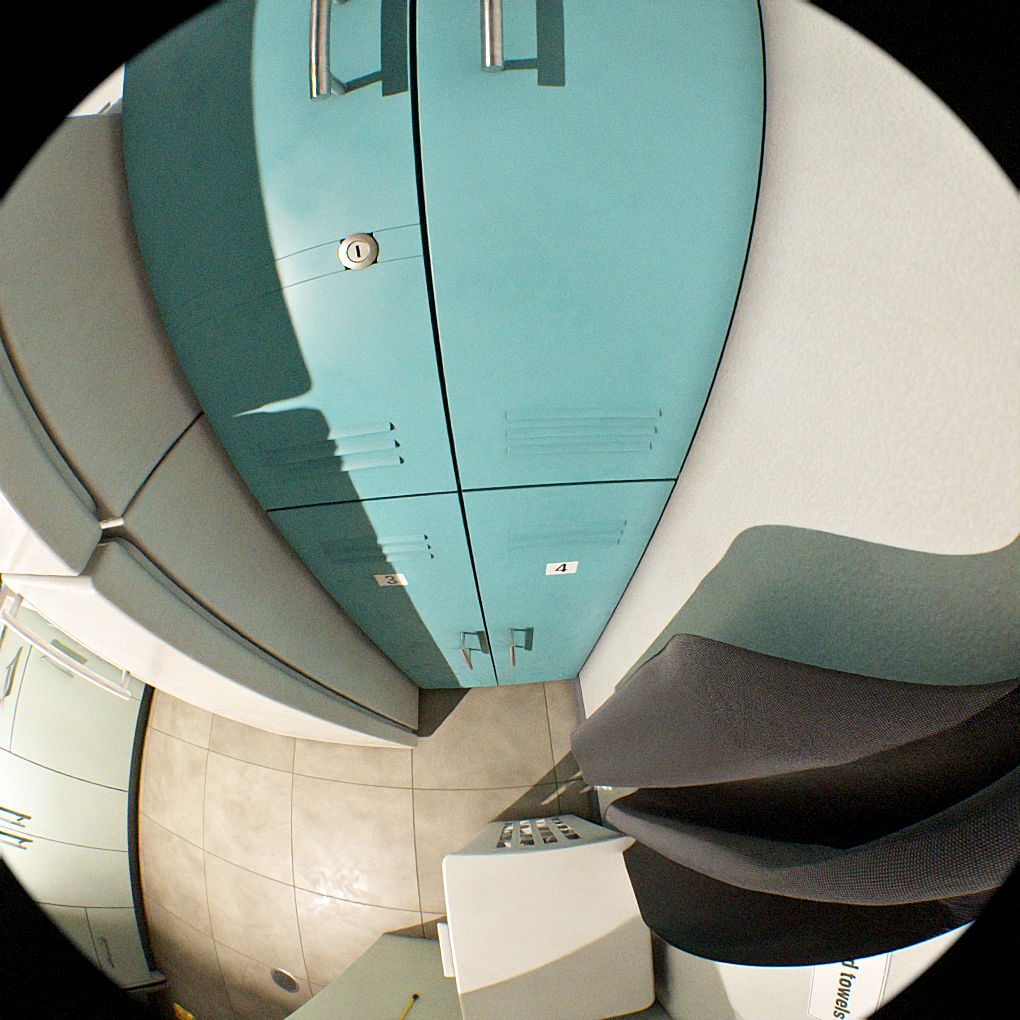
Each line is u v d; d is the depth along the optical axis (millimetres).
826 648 164
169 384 197
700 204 146
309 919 458
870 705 73
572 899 318
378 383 253
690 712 185
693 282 198
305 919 454
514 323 227
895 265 63
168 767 701
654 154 120
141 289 126
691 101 78
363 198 138
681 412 297
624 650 602
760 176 119
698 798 290
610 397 283
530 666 865
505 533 419
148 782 615
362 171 122
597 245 180
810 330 149
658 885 213
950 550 73
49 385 65
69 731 337
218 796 696
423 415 283
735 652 146
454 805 821
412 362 243
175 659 222
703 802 274
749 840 111
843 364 131
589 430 307
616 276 199
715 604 315
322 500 347
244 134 67
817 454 171
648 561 488
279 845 636
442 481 345
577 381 270
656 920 135
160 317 162
